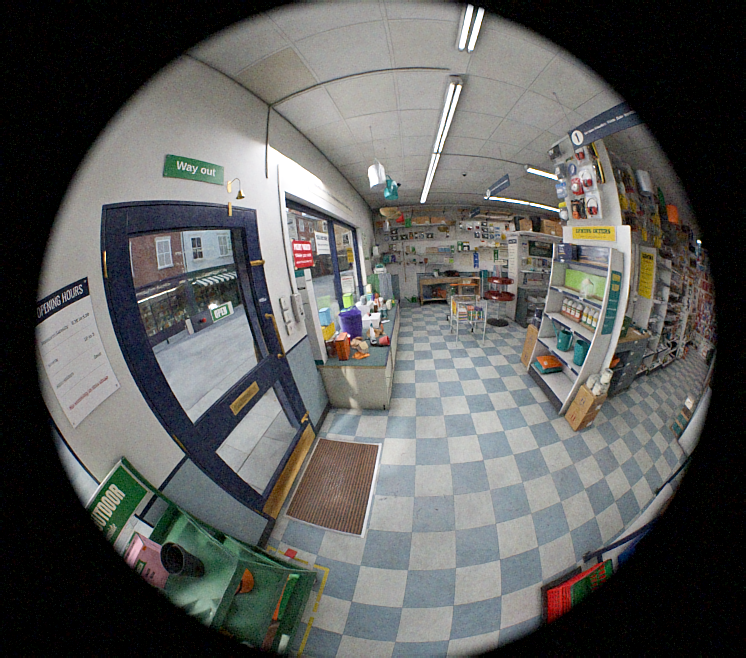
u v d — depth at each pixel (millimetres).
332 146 1713
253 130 691
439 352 3107
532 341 2154
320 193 1942
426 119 1208
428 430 1694
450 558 557
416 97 850
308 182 1630
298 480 1249
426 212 5208
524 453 1154
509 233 4823
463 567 465
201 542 186
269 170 1019
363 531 840
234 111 441
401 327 4363
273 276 1273
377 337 2474
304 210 1837
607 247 779
